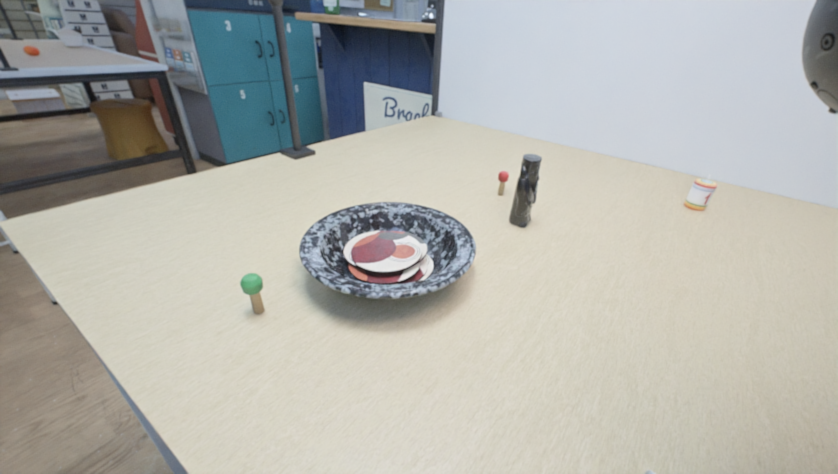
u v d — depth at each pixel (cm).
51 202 212.8
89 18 338.7
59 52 229.3
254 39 248.5
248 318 40.4
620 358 39.1
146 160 225.4
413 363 36.7
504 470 28.5
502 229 61.9
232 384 33.3
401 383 34.6
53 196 219.1
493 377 35.9
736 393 36.2
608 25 91.3
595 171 91.1
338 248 50.2
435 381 35.0
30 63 189.4
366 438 29.9
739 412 34.4
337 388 33.6
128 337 37.0
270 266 48.7
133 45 389.1
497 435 30.8
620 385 36.1
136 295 42.3
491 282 49.0
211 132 257.4
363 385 34.1
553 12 97.2
